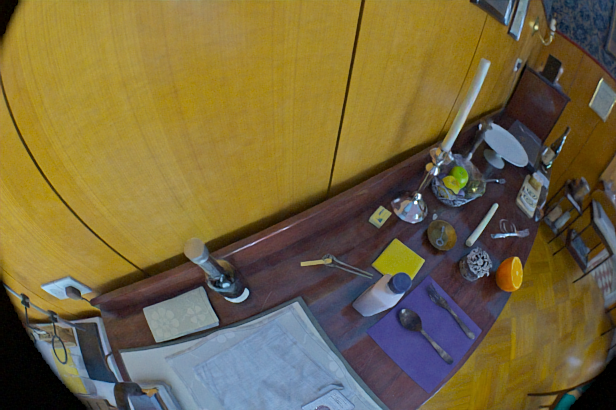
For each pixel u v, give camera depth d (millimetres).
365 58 319
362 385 265
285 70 261
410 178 687
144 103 176
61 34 62
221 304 367
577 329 595
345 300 415
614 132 749
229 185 331
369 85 366
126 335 228
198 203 313
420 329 350
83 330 176
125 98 157
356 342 346
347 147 450
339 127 406
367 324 377
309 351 315
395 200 613
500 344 835
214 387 214
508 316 993
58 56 71
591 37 691
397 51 346
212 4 158
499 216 611
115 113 157
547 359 543
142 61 149
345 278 453
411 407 217
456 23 378
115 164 186
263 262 457
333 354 314
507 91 1127
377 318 387
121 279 286
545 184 759
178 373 211
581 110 1100
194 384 205
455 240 521
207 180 298
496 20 468
